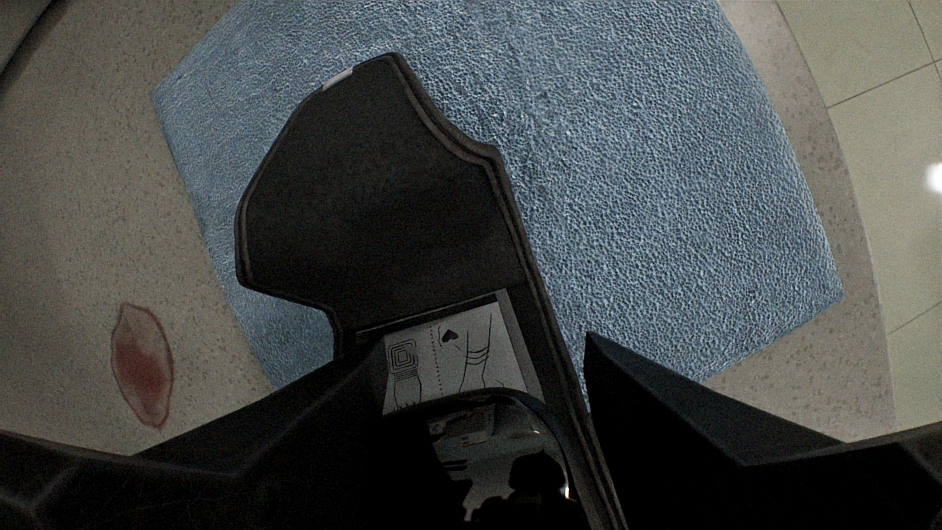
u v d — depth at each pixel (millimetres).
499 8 125
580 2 120
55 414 195
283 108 141
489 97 129
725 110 116
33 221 177
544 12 122
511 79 127
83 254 170
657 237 126
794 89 112
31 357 193
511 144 130
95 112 159
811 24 797
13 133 175
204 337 160
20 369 198
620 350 84
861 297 116
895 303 837
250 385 159
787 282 119
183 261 158
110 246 166
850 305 117
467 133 132
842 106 811
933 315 814
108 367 176
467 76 129
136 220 160
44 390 194
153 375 169
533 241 132
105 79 156
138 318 167
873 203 823
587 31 121
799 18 802
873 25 758
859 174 823
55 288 179
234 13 139
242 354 158
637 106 121
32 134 171
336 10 133
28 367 195
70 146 165
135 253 163
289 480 55
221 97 144
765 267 120
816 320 120
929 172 776
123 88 154
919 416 847
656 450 62
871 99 790
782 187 116
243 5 138
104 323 173
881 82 777
